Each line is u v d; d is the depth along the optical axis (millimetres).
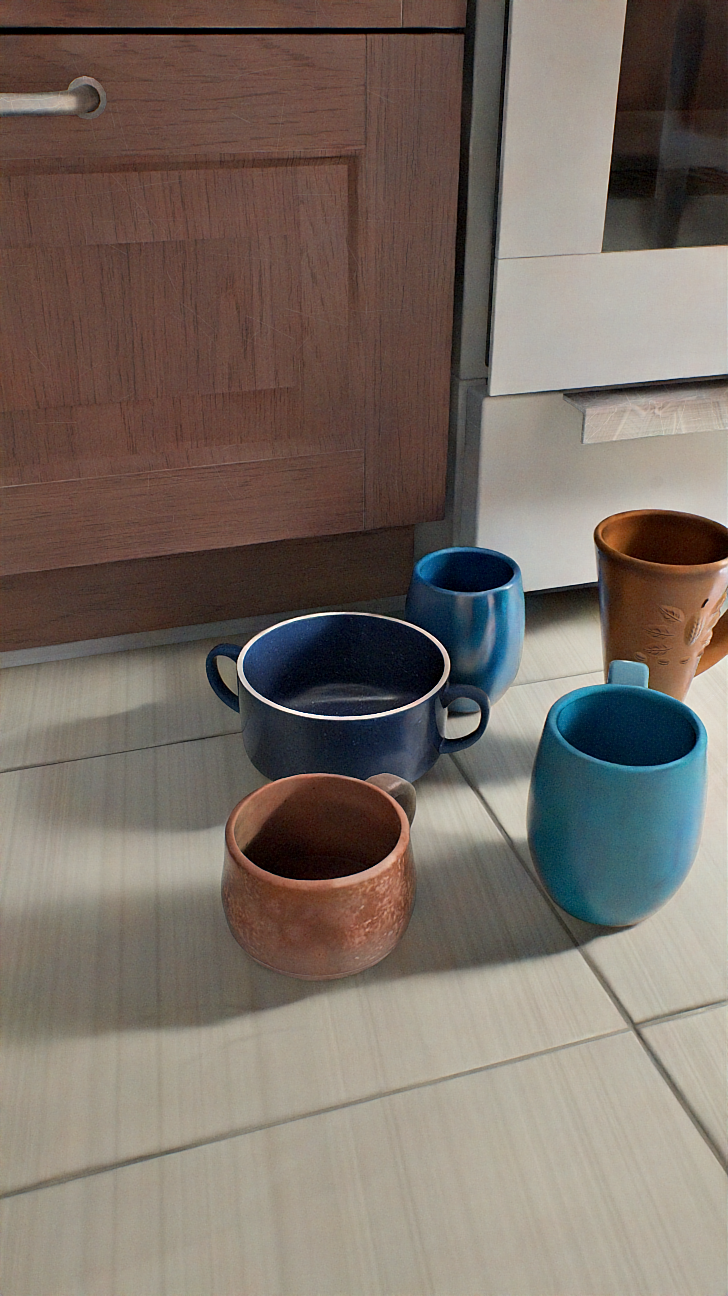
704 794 565
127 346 685
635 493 816
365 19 640
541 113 657
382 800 581
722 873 639
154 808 686
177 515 745
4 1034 536
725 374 795
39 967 573
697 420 762
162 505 739
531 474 781
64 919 603
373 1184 470
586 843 558
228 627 869
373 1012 550
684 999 558
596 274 715
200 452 735
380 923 540
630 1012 551
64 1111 499
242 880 536
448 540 835
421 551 896
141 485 728
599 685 601
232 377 714
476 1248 446
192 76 626
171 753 736
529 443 769
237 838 571
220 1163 478
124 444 720
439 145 685
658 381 780
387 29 731
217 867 640
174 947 586
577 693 595
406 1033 539
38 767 721
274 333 709
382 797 580
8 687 804
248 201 671
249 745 692
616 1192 468
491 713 780
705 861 648
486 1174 474
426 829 671
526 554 811
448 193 700
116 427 710
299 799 599
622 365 752
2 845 655
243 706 682
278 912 529
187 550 759
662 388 771
